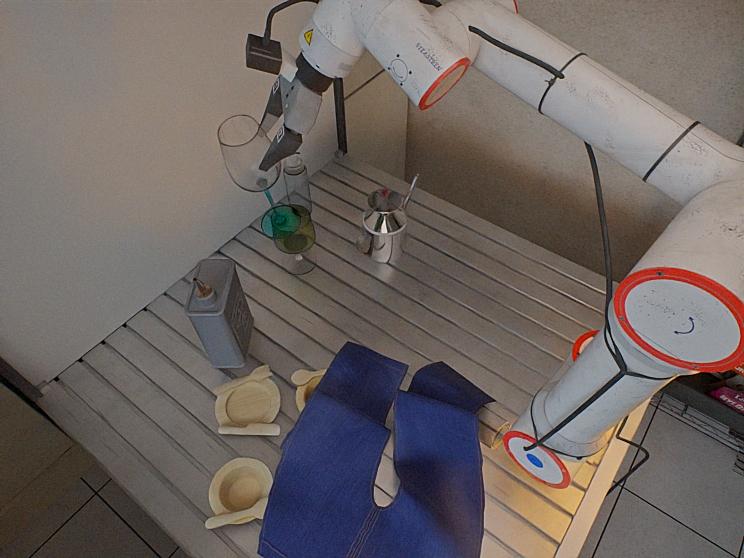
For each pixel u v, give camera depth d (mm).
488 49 631
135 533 1606
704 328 456
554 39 612
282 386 1085
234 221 1326
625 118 573
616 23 1442
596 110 585
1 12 731
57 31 797
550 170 1875
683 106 1476
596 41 1502
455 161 2122
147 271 1170
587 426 697
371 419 991
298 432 966
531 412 790
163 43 943
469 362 1114
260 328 1175
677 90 1459
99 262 1055
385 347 1140
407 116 2121
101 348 1148
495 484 957
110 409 1058
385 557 882
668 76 1450
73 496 1675
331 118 1450
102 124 922
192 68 1015
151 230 1123
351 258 1302
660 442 1760
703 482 1679
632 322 509
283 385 1086
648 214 1756
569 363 881
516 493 947
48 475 1589
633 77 1505
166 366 1118
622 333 540
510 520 919
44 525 1624
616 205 1806
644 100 572
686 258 449
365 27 606
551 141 1797
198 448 1006
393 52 600
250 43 653
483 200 2168
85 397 1076
